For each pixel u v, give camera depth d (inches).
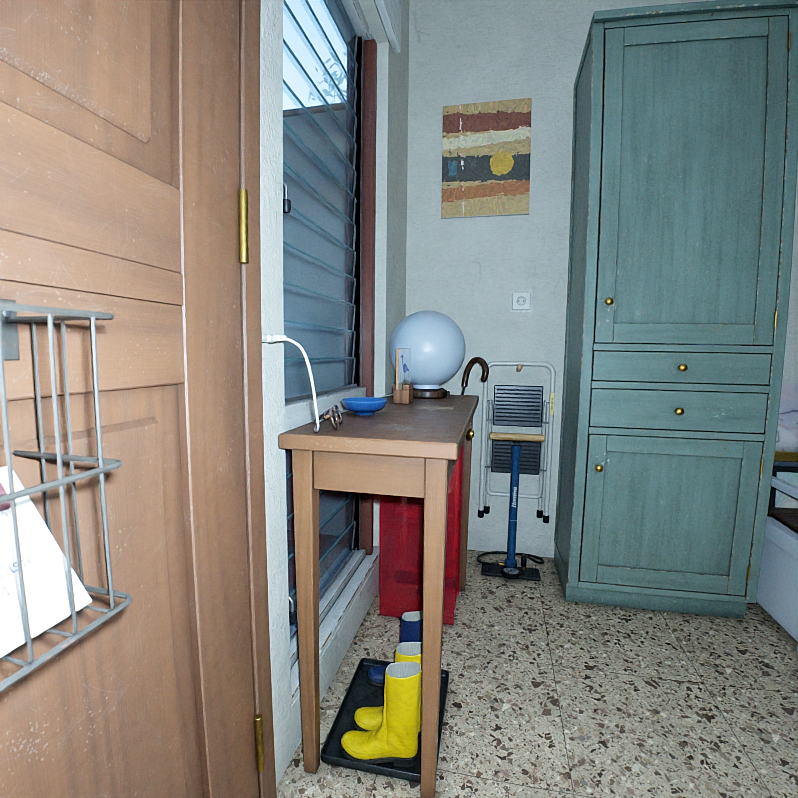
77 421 15.38
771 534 56.47
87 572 15.59
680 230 52.88
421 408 47.33
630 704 42.86
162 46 18.28
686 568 56.62
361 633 54.52
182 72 18.94
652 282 54.20
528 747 38.11
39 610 10.62
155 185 17.88
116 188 16.01
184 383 20.33
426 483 30.38
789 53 47.99
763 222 50.52
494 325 73.94
